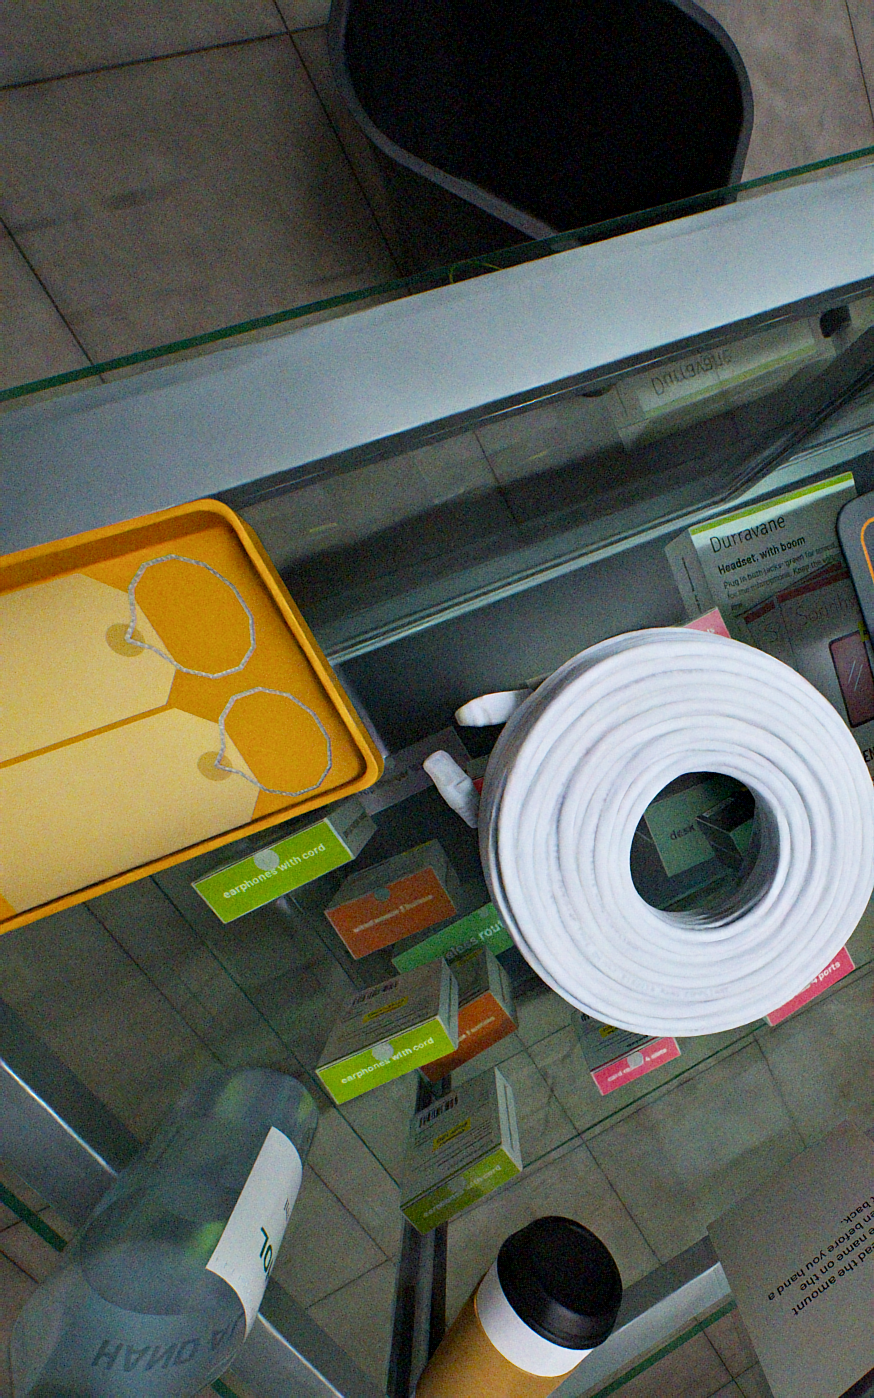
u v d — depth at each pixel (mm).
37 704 236
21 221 816
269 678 259
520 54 768
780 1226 353
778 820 295
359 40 639
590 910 271
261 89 860
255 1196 228
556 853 262
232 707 257
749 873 337
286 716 264
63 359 857
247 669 256
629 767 262
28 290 832
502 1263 319
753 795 316
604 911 274
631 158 859
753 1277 332
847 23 1069
